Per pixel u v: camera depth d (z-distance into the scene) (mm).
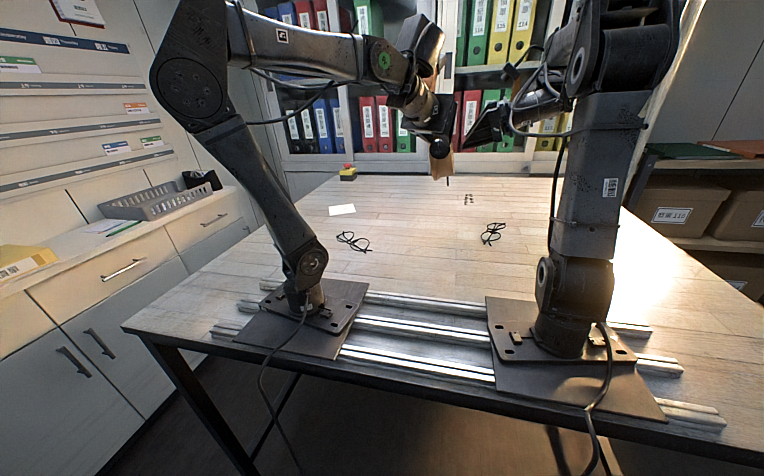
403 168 1416
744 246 1253
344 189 1219
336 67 352
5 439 757
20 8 897
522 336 410
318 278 448
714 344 420
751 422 324
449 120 530
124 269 973
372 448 1062
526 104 546
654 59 271
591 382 352
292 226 392
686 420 318
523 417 385
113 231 1016
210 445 1102
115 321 993
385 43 376
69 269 862
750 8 1166
